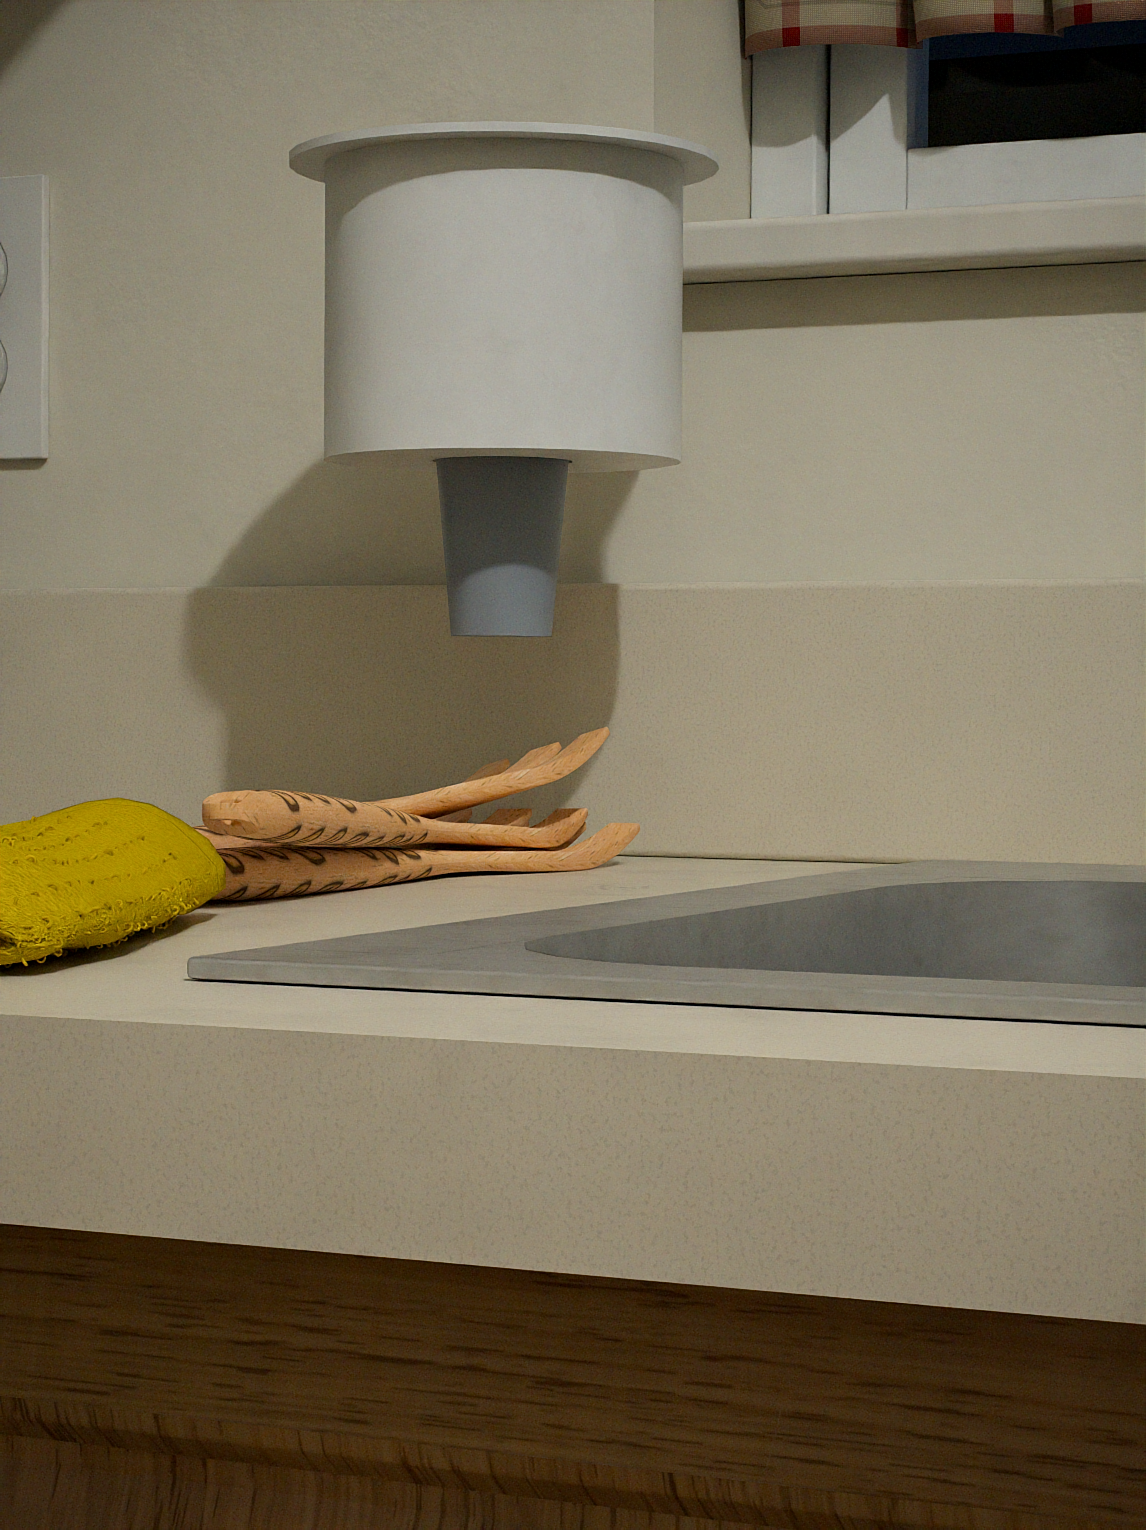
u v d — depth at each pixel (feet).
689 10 4.066
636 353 3.473
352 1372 1.996
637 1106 1.776
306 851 3.114
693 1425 1.901
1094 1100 1.668
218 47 4.226
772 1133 1.743
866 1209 1.721
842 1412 1.862
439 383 3.421
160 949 2.453
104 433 4.309
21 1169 1.945
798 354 3.897
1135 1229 1.660
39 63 4.342
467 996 2.085
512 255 3.408
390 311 3.446
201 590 4.176
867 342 3.860
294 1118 1.866
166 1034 1.901
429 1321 1.973
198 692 4.179
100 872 2.445
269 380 4.203
